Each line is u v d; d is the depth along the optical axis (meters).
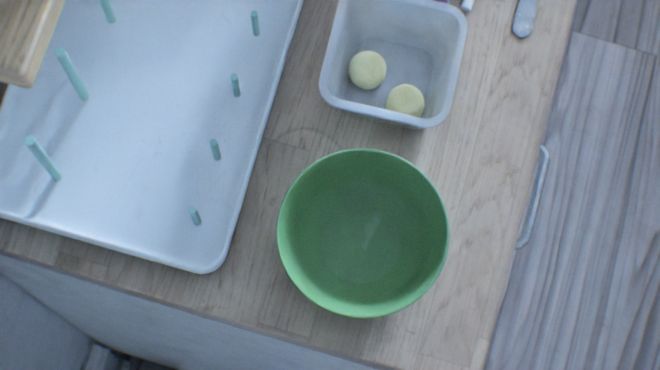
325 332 0.921
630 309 1.817
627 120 1.895
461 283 0.932
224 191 0.944
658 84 1.912
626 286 1.826
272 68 0.971
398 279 0.918
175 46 0.974
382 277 0.926
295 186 0.899
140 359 1.785
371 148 0.959
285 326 0.921
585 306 1.817
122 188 0.943
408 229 0.930
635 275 1.830
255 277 0.931
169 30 0.978
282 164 0.954
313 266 0.919
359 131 0.962
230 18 0.981
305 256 0.919
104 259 0.932
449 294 0.930
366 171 0.924
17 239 0.935
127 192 0.942
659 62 1.922
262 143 0.959
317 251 0.928
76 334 1.535
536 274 1.829
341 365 1.001
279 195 0.948
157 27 0.978
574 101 1.902
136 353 1.617
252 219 0.942
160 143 0.953
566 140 1.885
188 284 0.928
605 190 1.865
